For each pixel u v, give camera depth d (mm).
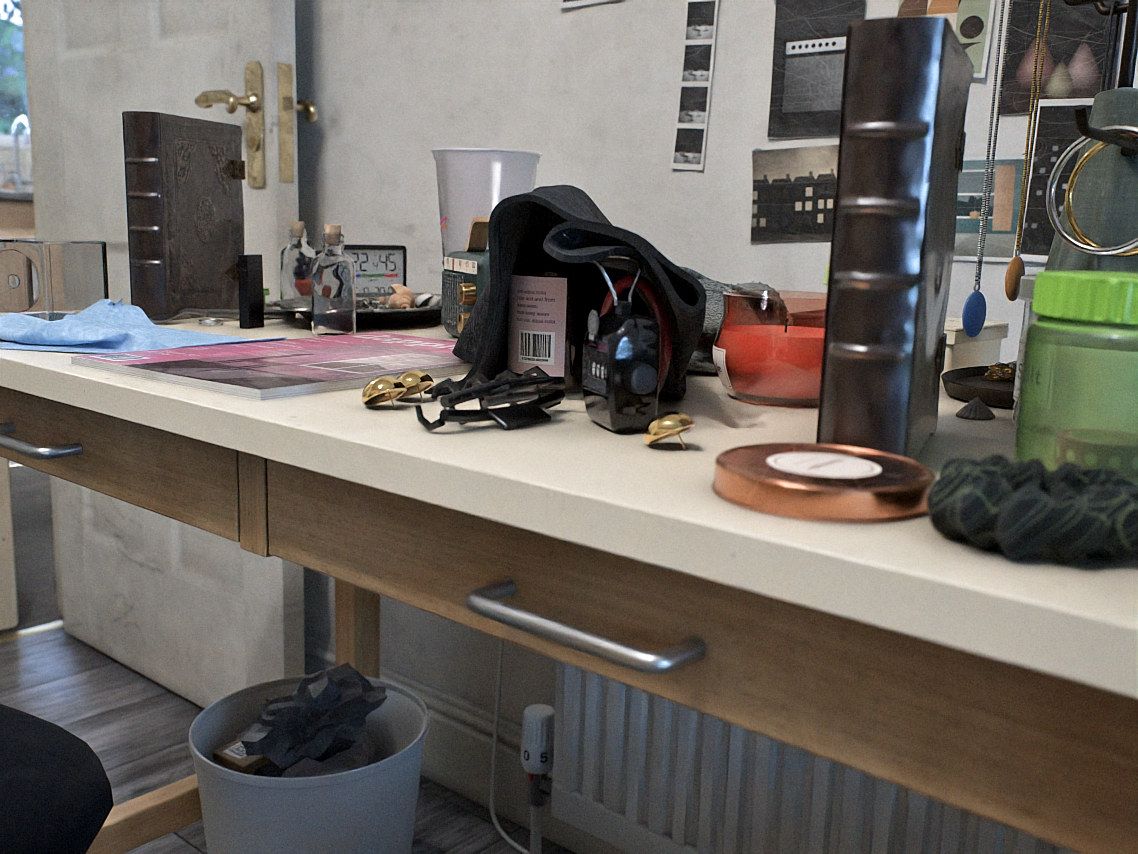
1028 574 366
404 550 586
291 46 1589
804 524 418
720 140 1257
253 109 1597
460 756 1656
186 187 1104
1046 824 380
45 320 924
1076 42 1004
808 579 389
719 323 804
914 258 487
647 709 1254
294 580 1729
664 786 1248
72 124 1967
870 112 481
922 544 397
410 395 681
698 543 418
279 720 1218
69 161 1991
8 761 739
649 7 1298
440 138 1551
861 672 418
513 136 1461
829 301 506
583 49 1369
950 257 592
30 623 2303
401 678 1739
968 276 1093
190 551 1890
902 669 407
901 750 412
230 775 1160
